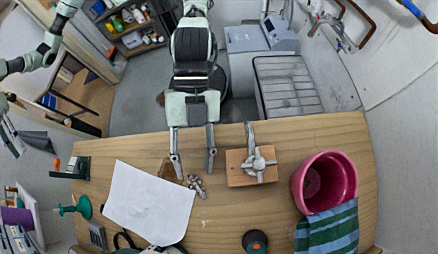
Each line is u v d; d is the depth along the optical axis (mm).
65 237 313
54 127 714
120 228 329
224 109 1361
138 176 374
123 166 388
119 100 1591
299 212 296
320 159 257
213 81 1164
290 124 367
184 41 194
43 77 685
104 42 1285
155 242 289
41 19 376
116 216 331
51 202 539
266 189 327
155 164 380
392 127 232
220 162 361
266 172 312
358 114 343
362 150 310
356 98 380
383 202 235
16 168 295
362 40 254
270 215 306
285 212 302
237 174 319
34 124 510
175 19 655
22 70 151
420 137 126
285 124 369
